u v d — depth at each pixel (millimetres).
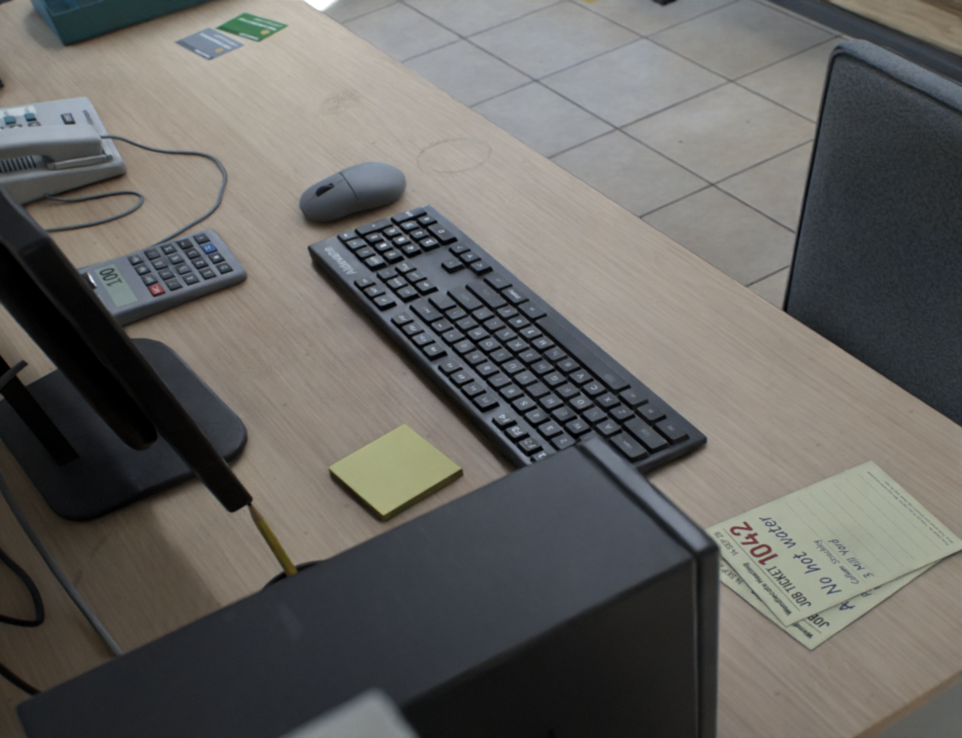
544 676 548
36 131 1319
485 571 551
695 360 1035
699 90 2651
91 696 527
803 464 937
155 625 900
